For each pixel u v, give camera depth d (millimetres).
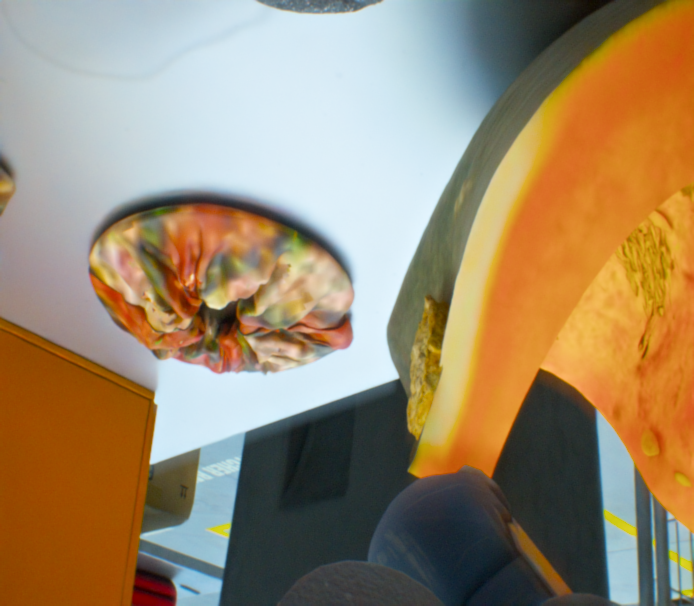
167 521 2774
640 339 270
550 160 189
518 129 189
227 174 313
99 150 309
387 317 385
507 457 1666
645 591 1366
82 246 362
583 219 192
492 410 202
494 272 194
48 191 332
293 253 335
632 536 3855
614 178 191
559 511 1758
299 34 256
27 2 256
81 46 268
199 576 2610
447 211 226
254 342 379
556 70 191
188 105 285
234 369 397
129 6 254
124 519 447
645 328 268
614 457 3167
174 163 311
